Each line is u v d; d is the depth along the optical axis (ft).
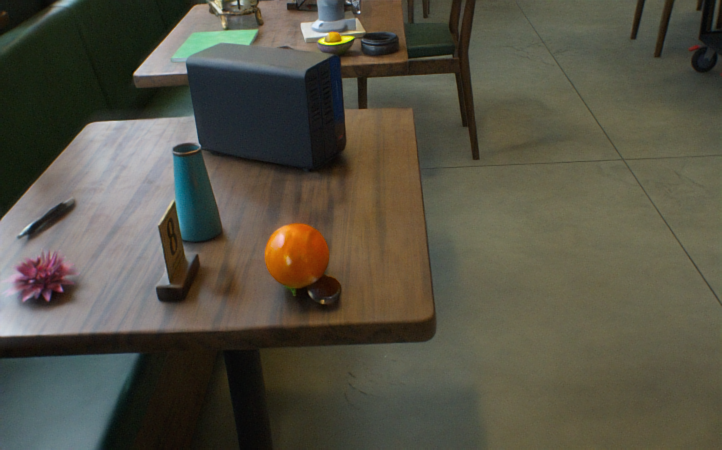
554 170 9.829
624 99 11.927
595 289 7.446
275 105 4.019
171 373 5.064
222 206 3.832
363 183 3.978
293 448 5.813
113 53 7.465
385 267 3.250
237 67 4.039
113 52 7.470
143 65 6.067
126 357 4.387
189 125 4.849
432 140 10.901
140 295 3.161
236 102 4.135
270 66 3.960
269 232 3.572
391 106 12.201
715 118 11.062
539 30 15.630
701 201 8.895
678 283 7.461
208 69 4.130
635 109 11.534
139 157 4.438
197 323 2.966
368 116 4.822
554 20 16.250
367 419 6.044
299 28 6.821
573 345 6.714
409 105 12.198
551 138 10.739
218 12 6.986
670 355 6.528
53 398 4.109
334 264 3.293
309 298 3.076
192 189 3.428
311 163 4.069
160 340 2.958
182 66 5.987
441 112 11.852
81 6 6.968
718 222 8.452
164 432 4.864
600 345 6.694
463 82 9.770
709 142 10.337
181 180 3.417
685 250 7.985
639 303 7.207
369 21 6.908
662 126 10.906
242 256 3.393
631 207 8.858
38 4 6.840
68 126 6.283
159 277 3.276
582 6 17.170
